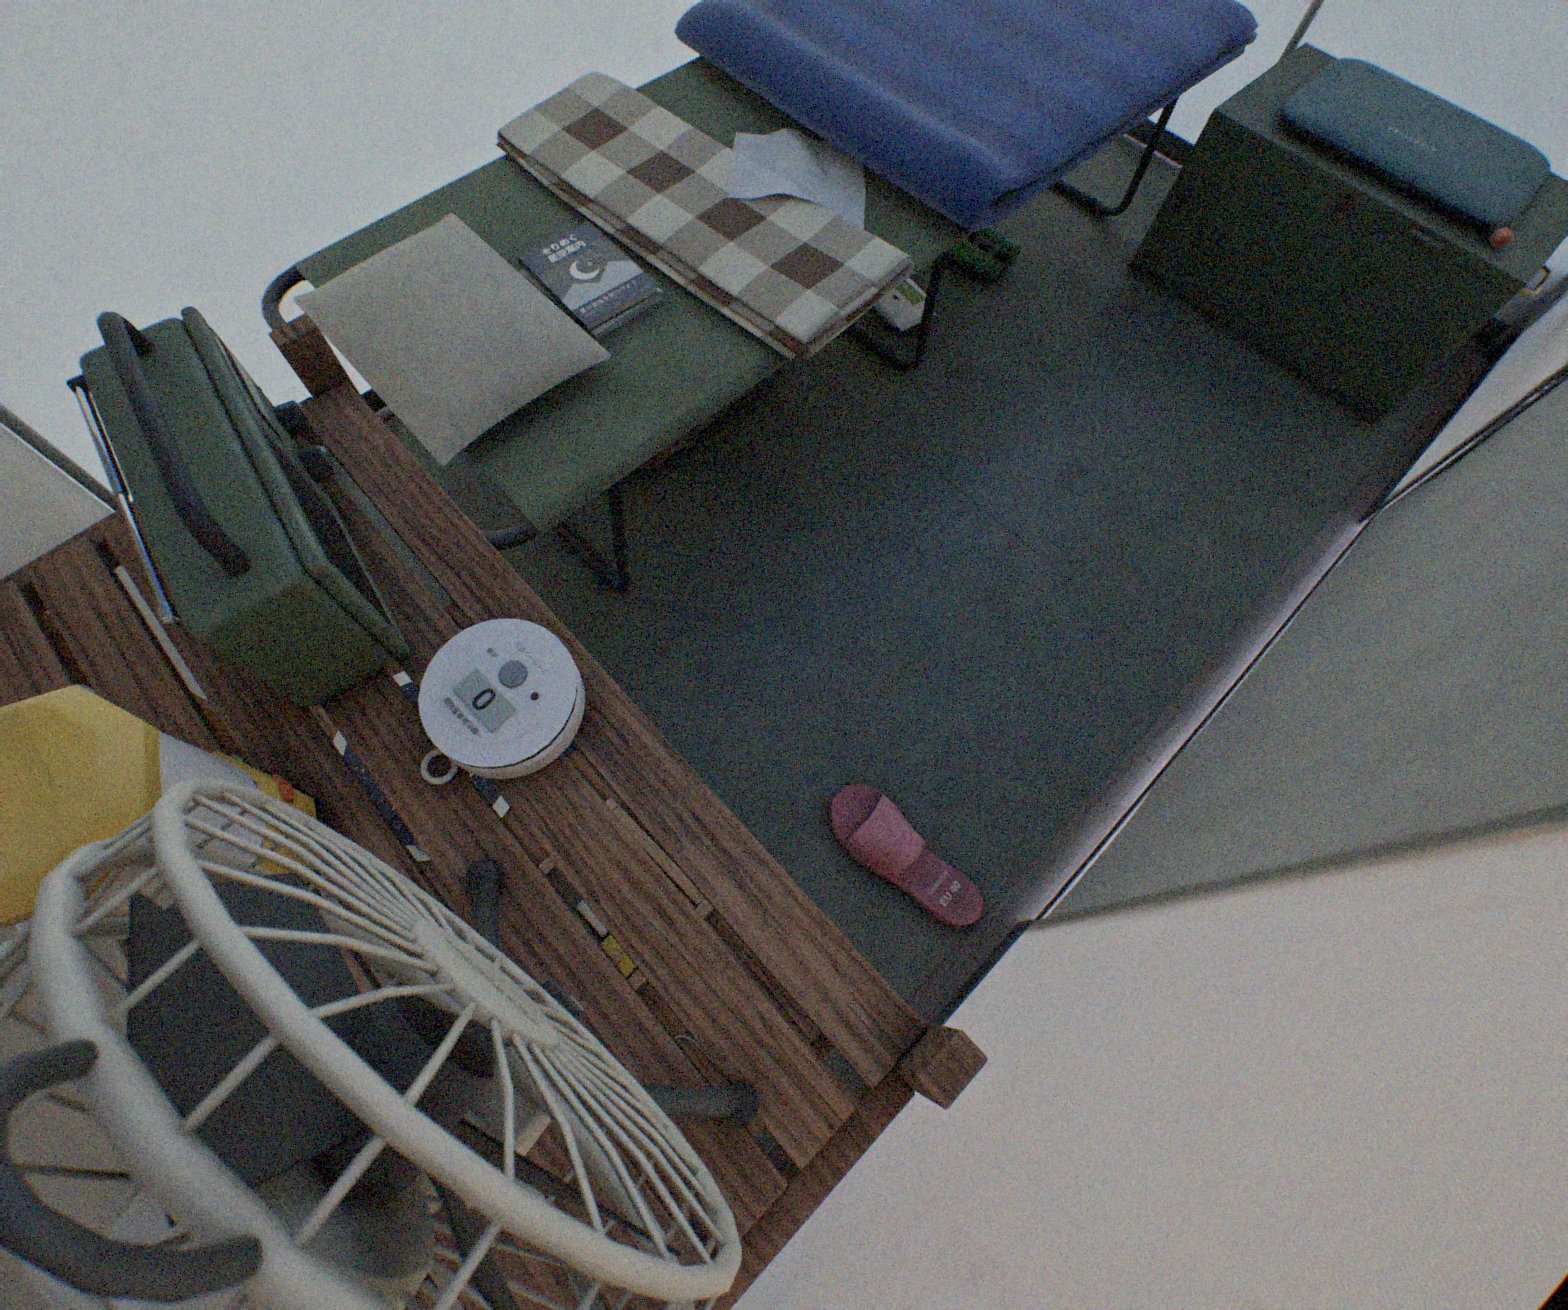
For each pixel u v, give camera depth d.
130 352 0.373
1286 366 1.625
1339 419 1.573
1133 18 1.383
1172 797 1.087
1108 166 1.911
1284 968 0.474
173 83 0.959
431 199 1.218
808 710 1.282
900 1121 0.841
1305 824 0.655
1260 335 1.626
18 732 0.281
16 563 0.791
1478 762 0.509
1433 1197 0.270
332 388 0.563
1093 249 1.777
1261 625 1.368
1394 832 0.527
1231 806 0.847
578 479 0.989
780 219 1.177
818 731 1.267
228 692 0.459
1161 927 0.687
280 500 0.377
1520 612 0.632
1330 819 0.623
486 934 0.366
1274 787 0.786
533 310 1.027
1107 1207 0.421
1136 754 1.262
